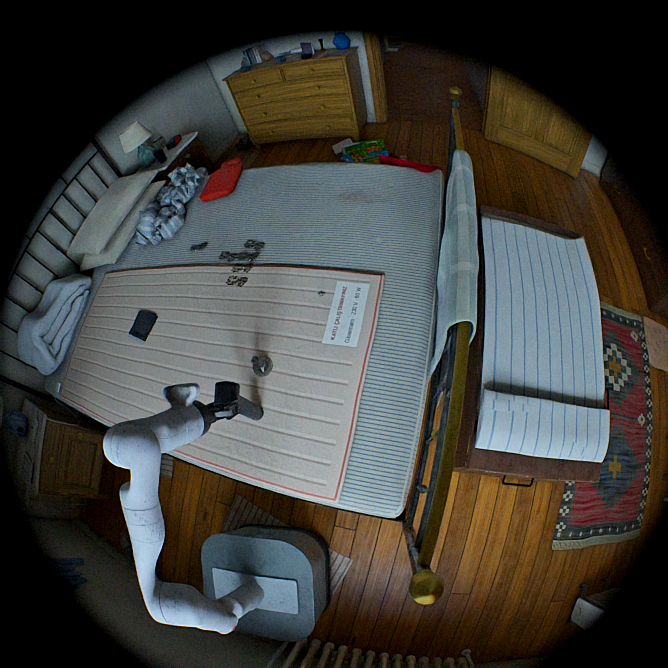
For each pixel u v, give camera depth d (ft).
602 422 2.467
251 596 2.846
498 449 2.694
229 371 3.139
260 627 3.011
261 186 4.036
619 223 5.033
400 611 3.699
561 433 2.551
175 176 3.967
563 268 3.158
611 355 4.248
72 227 3.778
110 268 4.143
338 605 3.854
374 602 3.804
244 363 3.138
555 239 3.289
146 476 1.263
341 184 3.766
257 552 3.342
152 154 4.505
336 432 2.806
